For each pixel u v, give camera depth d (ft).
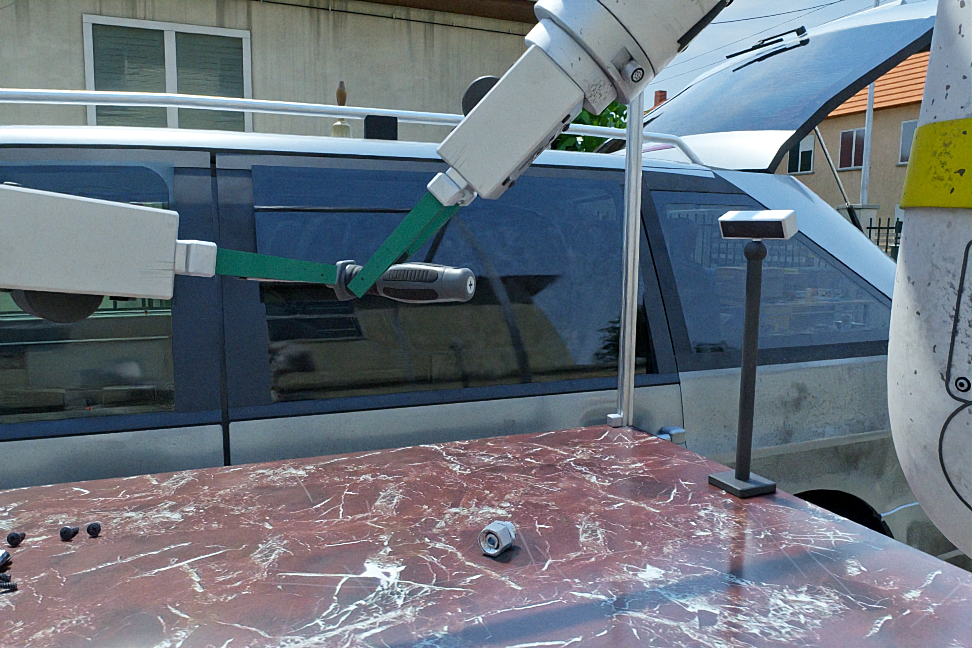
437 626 1.872
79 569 2.156
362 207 19.975
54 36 16.657
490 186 1.269
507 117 1.245
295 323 4.687
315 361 4.570
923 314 0.550
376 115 4.817
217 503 2.707
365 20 19.369
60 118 16.917
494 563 2.238
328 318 8.879
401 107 20.046
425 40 20.069
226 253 1.073
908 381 0.572
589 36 1.182
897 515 5.524
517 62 1.230
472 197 1.458
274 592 2.039
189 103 4.370
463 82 20.646
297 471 3.085
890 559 2.272
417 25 19.929
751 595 2.043
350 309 4.095
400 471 3.101
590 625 1.882
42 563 2.190
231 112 18.348
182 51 17.732
